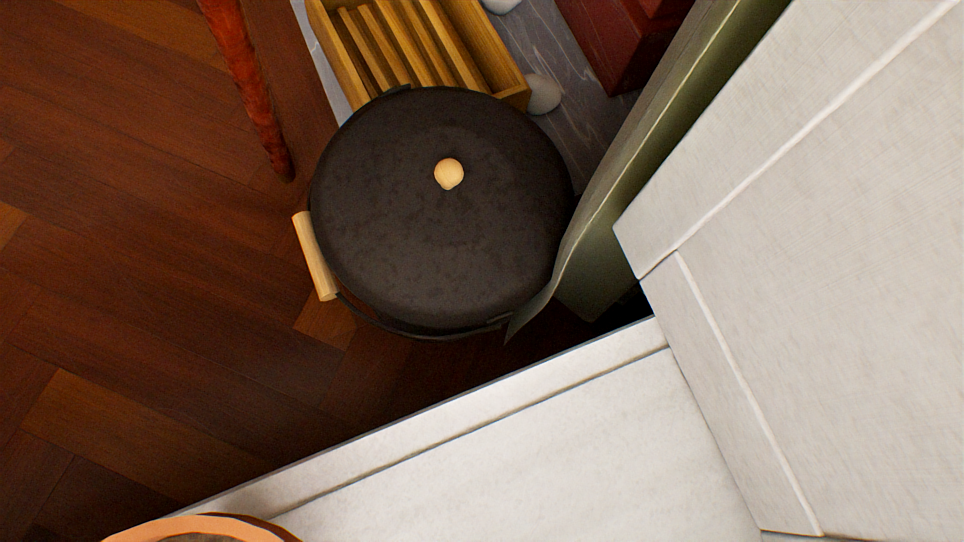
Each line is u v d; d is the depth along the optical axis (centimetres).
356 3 92.0
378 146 58.0
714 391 42.1
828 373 31.6
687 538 42.4
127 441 68.7
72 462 67.4
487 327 55.1
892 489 29.8
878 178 25.4
